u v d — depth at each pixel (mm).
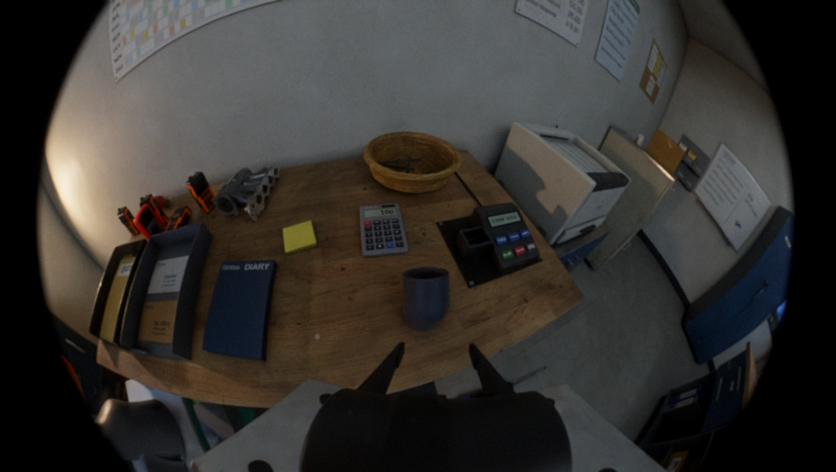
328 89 531
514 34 522
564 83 716
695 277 932
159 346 178
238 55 337
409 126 717
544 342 993
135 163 307
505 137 878
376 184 622
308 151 655
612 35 498
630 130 1136
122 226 372
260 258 402
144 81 178
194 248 325
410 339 336
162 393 161
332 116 600
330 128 627
